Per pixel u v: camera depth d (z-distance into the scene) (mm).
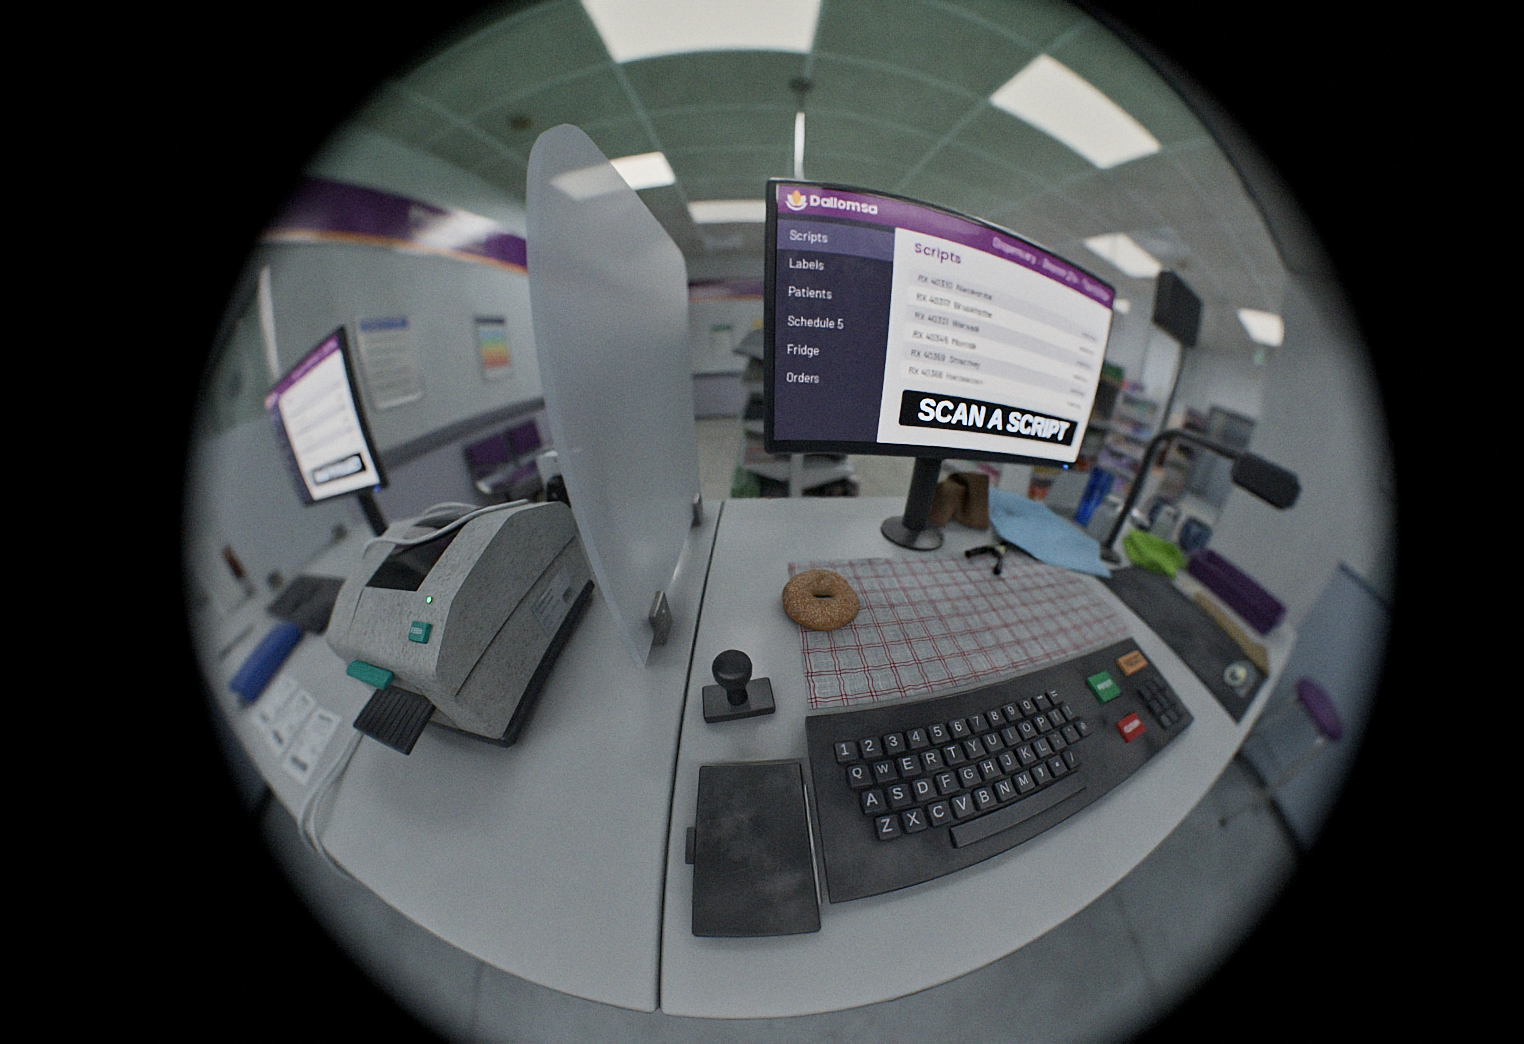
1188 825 395
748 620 334
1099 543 470
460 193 954
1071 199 1407
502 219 1501
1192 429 2364
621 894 112
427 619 132
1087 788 144
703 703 233
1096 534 505
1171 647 249
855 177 2071
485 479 2043
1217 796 404
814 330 277
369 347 800
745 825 153
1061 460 377
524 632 214
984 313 271
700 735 220
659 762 196
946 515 514
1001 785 160
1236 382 2256
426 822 99
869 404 322
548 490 410
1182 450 2402
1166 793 118
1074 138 742
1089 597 354
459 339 1545
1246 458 168
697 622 333
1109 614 320
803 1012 62
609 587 201
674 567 372
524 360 2424
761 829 152
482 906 72
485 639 168
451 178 799
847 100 1044
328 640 101
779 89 967
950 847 135
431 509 236
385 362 950
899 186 2111
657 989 67
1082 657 246
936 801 162
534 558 237
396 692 129
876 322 276
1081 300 253
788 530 504
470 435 1873
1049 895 96
